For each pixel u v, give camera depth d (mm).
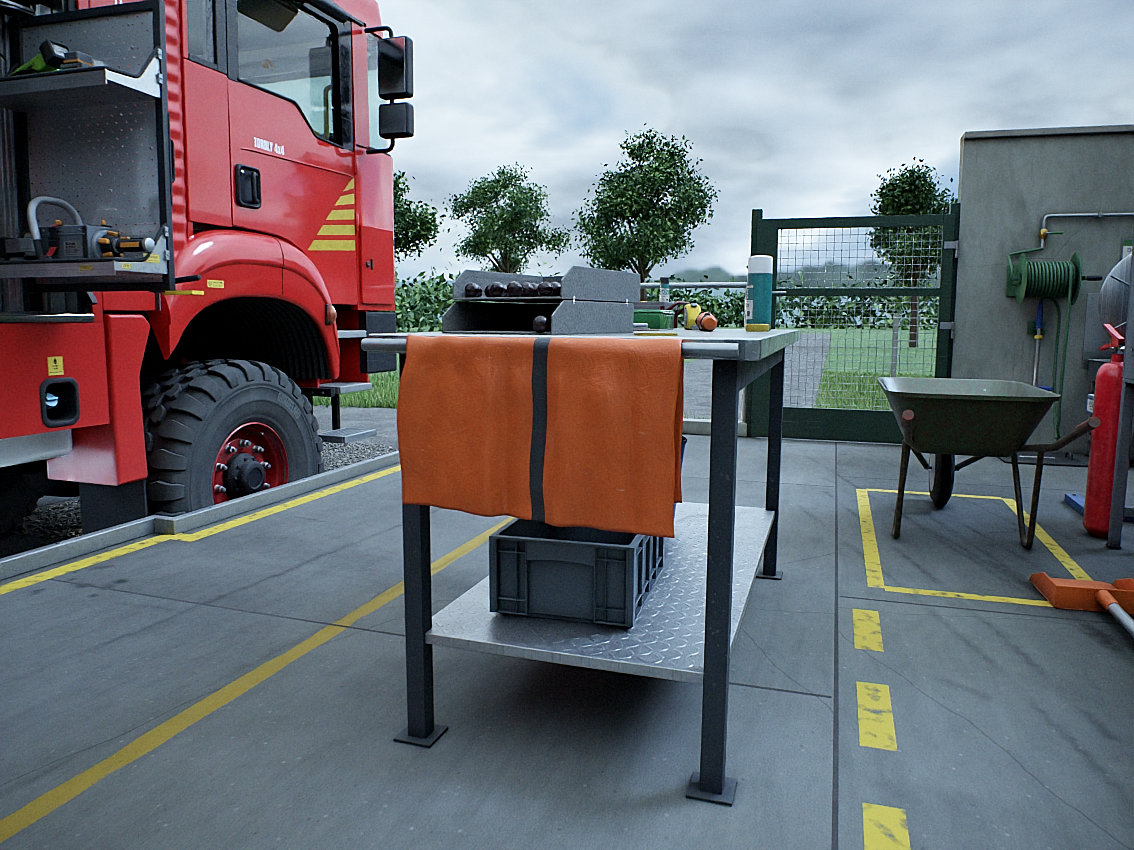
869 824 1302
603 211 42667
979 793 1386
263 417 3945
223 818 1309
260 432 3975
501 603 1639
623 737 1588
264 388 3908
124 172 2740
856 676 1861
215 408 3594
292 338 4399
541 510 1312
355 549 2883
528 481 1315
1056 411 5052
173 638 2057
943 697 1751
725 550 1330
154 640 2042
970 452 2964
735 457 1325
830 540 3028
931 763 1485
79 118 2759
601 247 42023
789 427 5574
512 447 1318
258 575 2578
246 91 3687
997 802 1358
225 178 3583
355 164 4531
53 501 5712
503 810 1345
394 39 4452
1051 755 1506
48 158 2810
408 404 1359
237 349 4544
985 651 1997
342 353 4817
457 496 1356
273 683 1810
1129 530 3162
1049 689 1783
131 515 3267
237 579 2536
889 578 2577
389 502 3628
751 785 1420
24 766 1446
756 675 1869
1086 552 2859
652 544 1818
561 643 1502
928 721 1645
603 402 1240
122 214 2761
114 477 3080
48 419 2770
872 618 2225
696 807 1355
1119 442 2859
